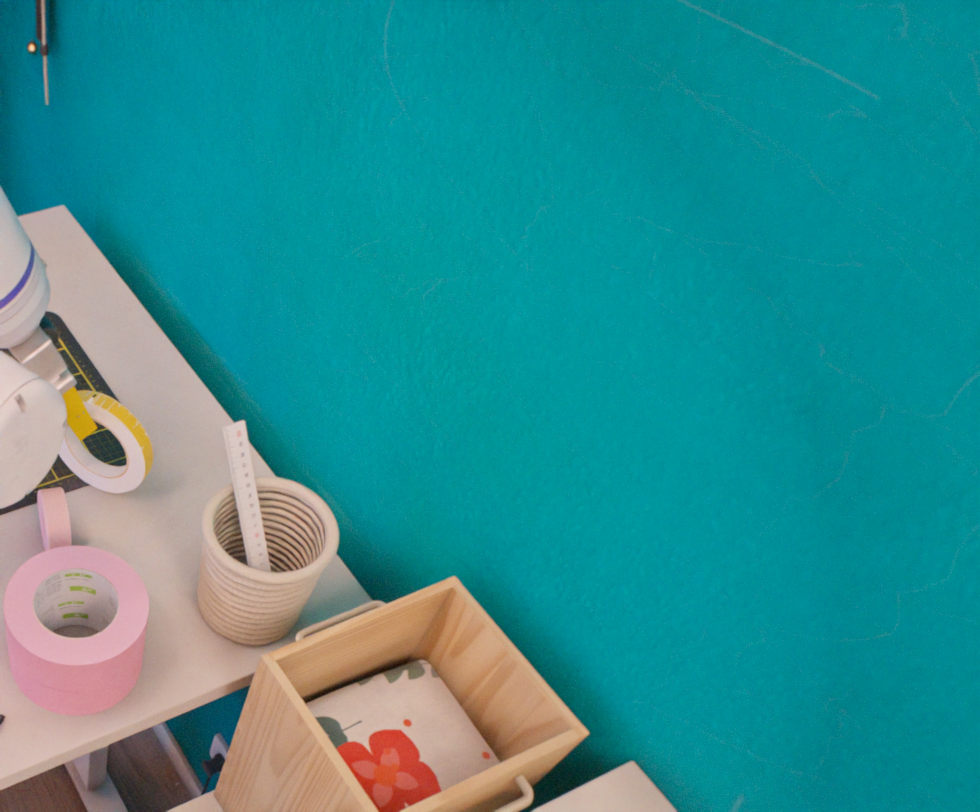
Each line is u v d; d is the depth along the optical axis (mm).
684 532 637
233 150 972
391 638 852
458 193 715
